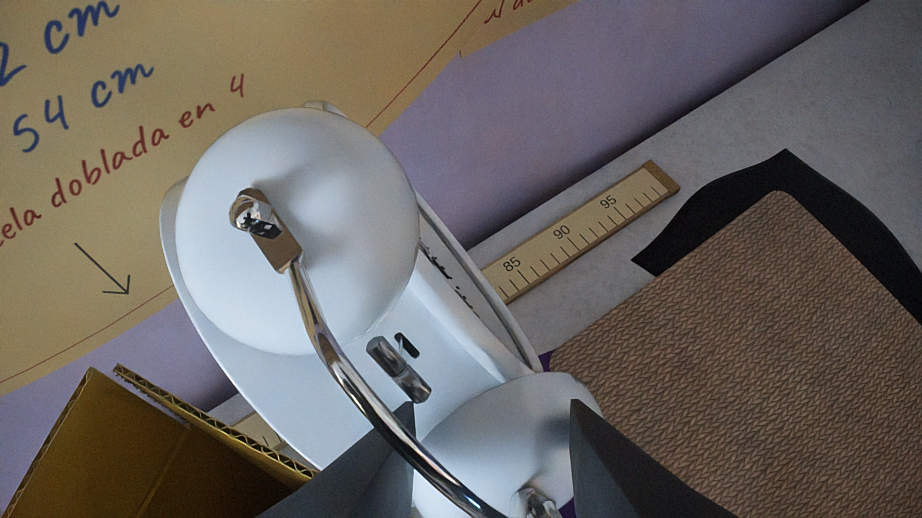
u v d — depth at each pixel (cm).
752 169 51.7
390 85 24.7
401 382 11.4
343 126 10.8
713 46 53.0
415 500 12.9
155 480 26.7
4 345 22.1
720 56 55.2
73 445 21.4
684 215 50.1
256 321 10.5
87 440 22.0
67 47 15.8
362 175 10.4
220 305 10.6
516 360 14.6
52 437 20.5
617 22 42.3
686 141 53.8
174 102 19.5
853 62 57.3
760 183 50.9
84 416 21.6
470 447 11.9
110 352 37.3
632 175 51.7
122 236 22.2
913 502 36.4
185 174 22.0
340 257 10.2
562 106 46.5
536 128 46.7
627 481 8.7
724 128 54.2
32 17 14.5
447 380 13.8
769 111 54.8
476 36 30.6
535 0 30.9
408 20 22.7
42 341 23.3
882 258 46.3
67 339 24.2
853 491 37.5
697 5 46.4
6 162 17.0
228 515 34.2
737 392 42.0
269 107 22.0
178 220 11.1
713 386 42.5
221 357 12.7
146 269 24.2
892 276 45.4
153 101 18.9
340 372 8.6
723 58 55.8
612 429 10.5
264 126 10.8
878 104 54.3
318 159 10.4
